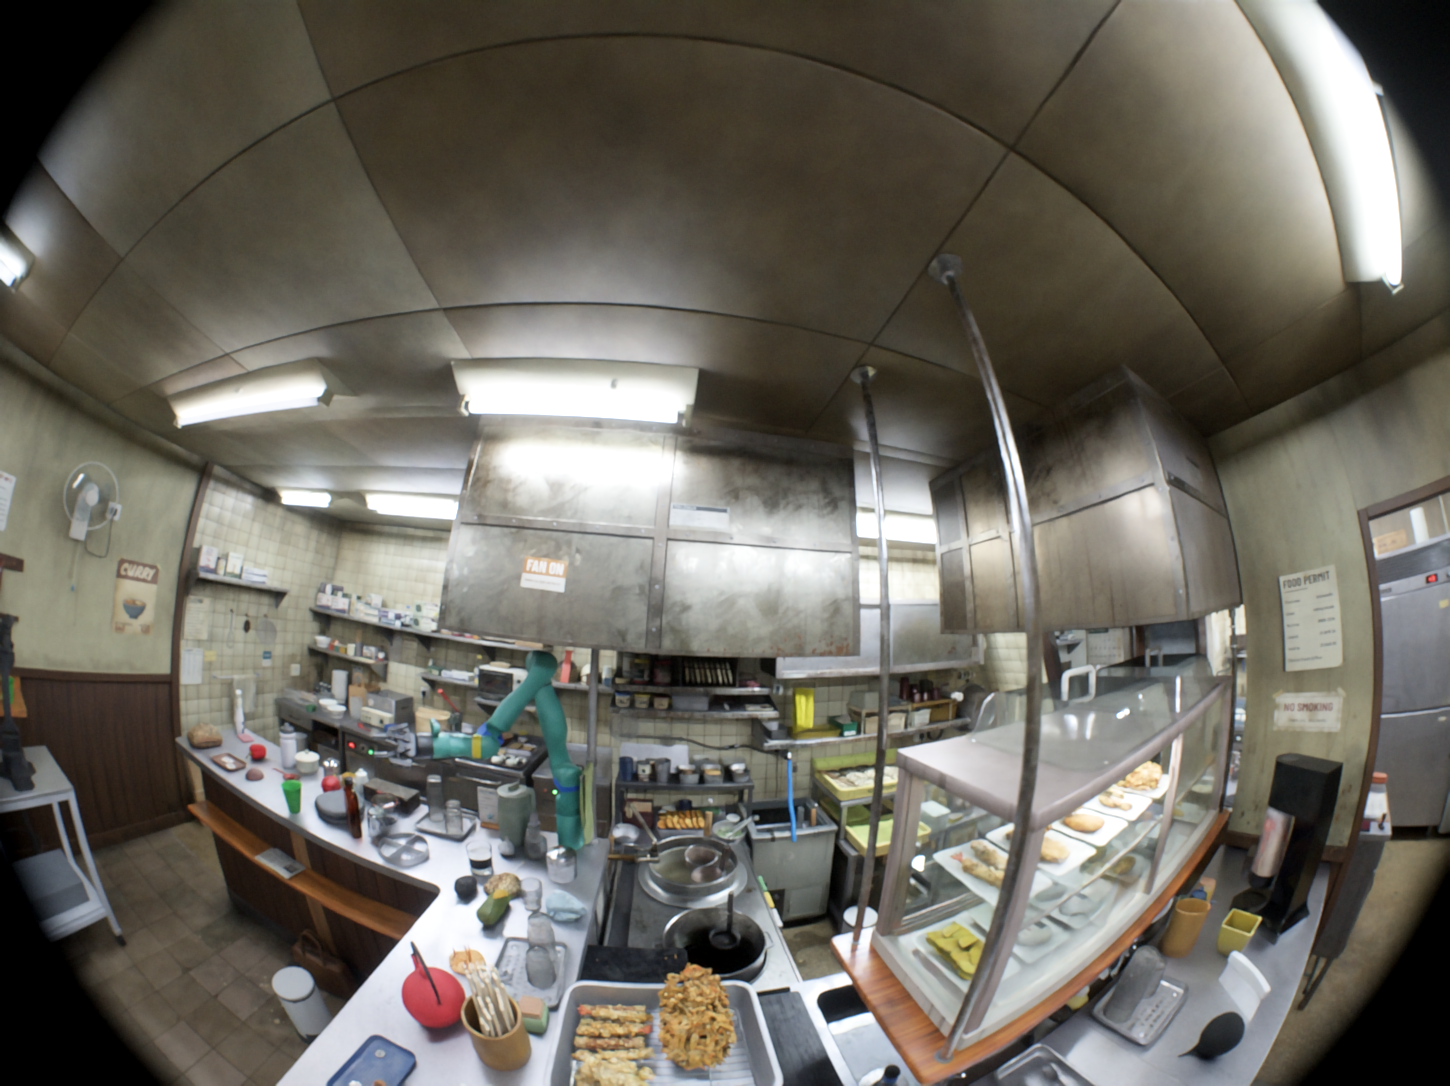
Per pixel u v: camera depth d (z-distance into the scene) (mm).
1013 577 894
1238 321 264
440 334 612
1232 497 561
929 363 705
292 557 1764
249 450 939
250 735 750
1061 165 231
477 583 840
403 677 2212
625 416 849
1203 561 454
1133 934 210
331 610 2021
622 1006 375
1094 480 644
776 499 1032
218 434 737
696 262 514
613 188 374
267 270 286
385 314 516
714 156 334
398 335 584
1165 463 482
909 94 219
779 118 278
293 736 795
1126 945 198
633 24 158
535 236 435
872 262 484
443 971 286
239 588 1242
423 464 1287
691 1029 309
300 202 214
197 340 306
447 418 956
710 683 1968
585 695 2479
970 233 389
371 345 590
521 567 871
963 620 1089
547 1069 179
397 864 589
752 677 2067
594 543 919
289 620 1706
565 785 1003
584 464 964
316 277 362
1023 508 349
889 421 958
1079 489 689
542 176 337
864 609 2042
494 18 111
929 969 309
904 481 1357
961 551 1135
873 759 2033
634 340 702
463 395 774
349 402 786
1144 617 492
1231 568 517
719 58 205
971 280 474
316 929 426
